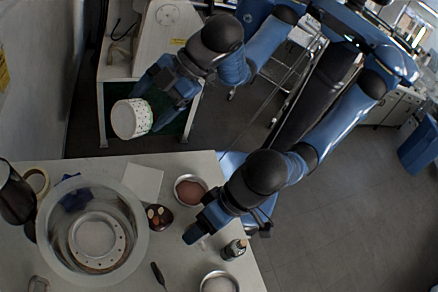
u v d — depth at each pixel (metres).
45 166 0.503
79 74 2.039
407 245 1.841
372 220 1.934
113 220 0.433
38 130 0.936
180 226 0.531
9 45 0.519
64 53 1.408
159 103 1.493
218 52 0.393
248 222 1.293
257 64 0.697
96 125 1.727
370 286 1.439
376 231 1.855
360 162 2.472
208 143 1.954
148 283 0.422
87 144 1.594
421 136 2.481
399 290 1.441
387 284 1.473
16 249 0.347
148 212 0.513
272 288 1.310
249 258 0.524
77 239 0.378
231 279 0.475
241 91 2.586
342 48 0.810
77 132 1.628
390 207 2.144
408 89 2.591
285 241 1.567
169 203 0.561
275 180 0.351
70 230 0.386
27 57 0.713
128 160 0.601
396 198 2.286
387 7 5.315
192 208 0.571
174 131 1.756
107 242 0.396
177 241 0.505
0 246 0.329
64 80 1.503
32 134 0.847
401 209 2.188
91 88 1.965
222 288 0.451
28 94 0.778
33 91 0.841
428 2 3.255
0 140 0.521
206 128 2.058
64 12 1.193
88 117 1.750
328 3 0.646
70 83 1.747
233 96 2.479
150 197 0.555
